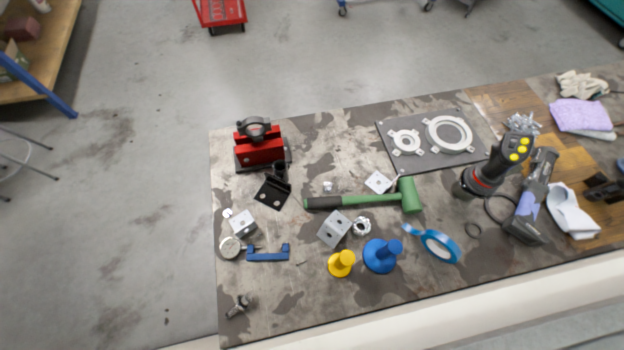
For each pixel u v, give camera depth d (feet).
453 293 2.040
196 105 6.863
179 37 8.202
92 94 7.039
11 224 5.326
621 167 2.585
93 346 4.342
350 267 2.153
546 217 2.405
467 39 8.193
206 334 4.427
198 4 9.064
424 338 1.544
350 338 1.543
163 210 5.478
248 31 8.355
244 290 2.106
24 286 4.775
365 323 1.592
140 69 7.507
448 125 2.815
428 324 1.578
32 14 7.296
